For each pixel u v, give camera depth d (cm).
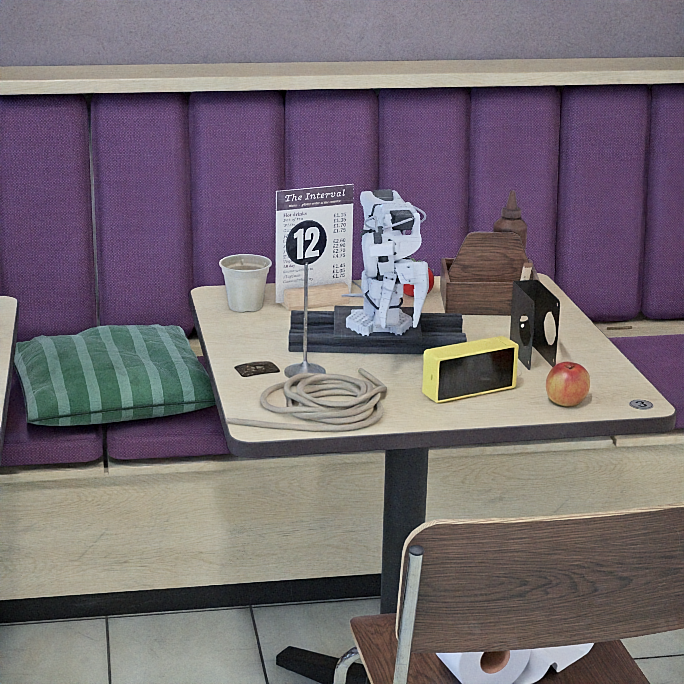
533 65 331.7
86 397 288.3
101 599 313.6
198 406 294.5
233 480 302.2
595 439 310.6
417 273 233.6
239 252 329.0
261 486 303.7
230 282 270.8
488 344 238.8
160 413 293.4
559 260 343.5
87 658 300.5
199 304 276.2
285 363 250.5
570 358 254.9
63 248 322.3
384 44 334.6
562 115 336.0
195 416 299.9
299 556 311.0
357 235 332.3
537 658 217.5
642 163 340.3
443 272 278.1
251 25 328.2
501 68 327.9
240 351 255.1
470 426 228.5
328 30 331.4
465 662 210.0
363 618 232.8
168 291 327.5
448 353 234.9
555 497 316.2
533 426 229.4
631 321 352.7
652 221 344.6
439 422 229.6
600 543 185.5
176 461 297.4
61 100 315.4
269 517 306.5
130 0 322.0
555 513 317.6
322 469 304.6
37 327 325.6
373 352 254.9
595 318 348.5
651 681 296.7
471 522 180.9
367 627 229.5
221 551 307.5
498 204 335.6
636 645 308.6
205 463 297.0
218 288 284.6
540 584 187.0
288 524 307.9
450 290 271.6
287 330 264.7
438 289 286.4
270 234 328.6
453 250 336.9
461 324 263.0
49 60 323.7
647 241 345.8
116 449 292.5
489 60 336.2
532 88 332.4
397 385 242.7
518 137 333.0
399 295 248.1
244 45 329.5
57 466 294.4
